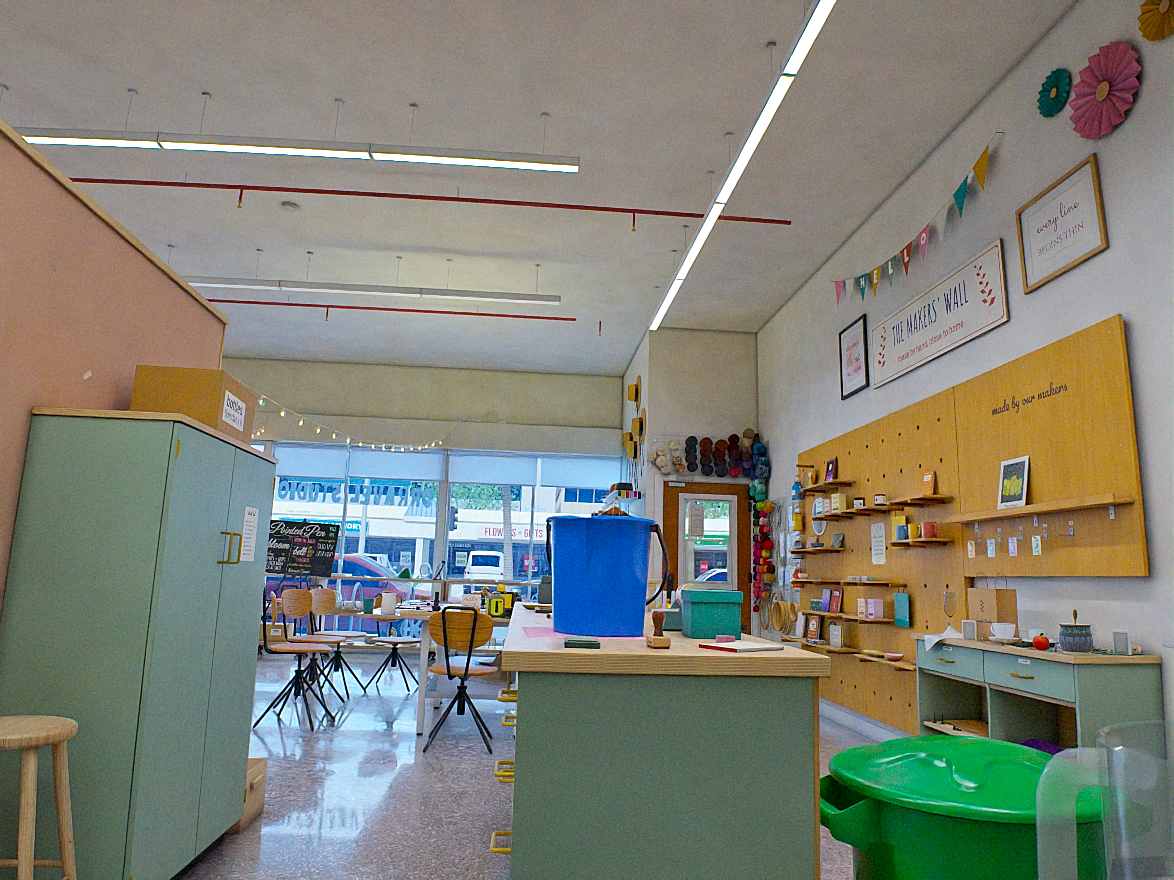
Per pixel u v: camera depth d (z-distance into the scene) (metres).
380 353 9.283
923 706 3.738
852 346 5.576
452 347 8.942
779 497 7.022
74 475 2.102
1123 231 2.969
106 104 4.267
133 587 2.060
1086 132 3.162
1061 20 3.360
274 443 9.388
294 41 3.731
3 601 2.027
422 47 3.765
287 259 6.483
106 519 2.088
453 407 9.759
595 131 4.465
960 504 3.991
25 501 2.077
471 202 5.175
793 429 6.794
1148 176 2.841
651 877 1.261
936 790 1.281
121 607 2.048
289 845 2.720
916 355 4.602
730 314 7.513
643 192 5.170
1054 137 3.405
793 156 4.649
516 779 1.273
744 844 1.283
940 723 3.655
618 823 1.273
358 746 4.320
